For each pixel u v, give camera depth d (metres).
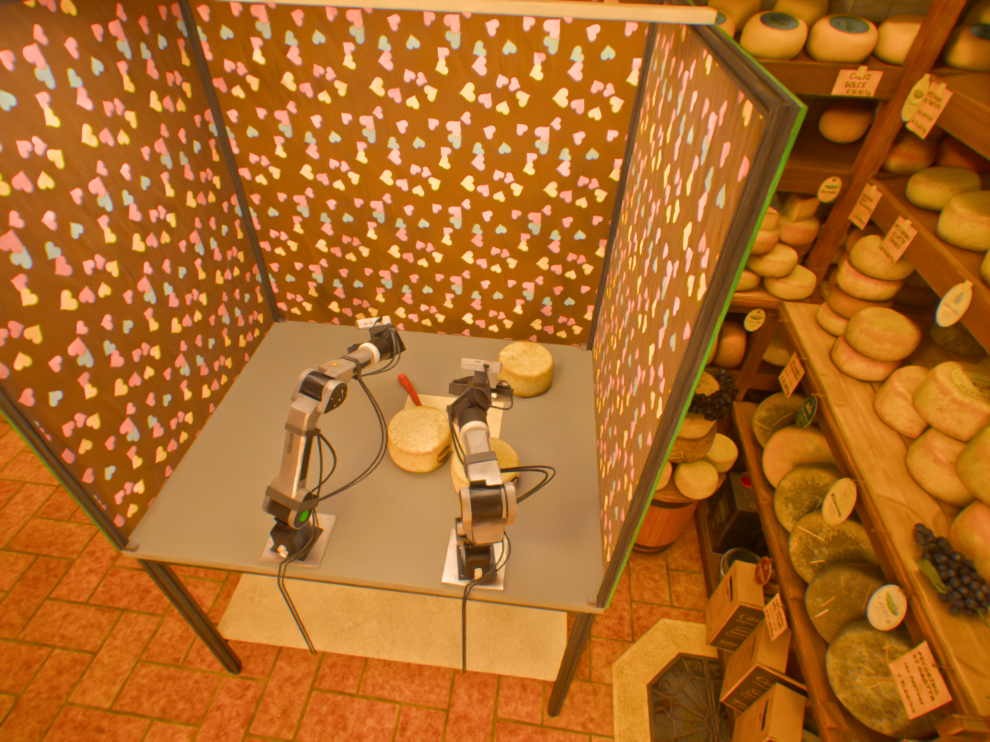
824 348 1.543
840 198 1.620
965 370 1.173
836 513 1.261
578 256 1.640
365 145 1.485
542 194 1.522
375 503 1.380
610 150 1.421
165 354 1.362
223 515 1.344
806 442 1.620
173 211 1.340
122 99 1.147
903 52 1.387
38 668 1.834
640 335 1.091
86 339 1.113
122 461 1.248
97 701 1.764
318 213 1.641
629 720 1.759
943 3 1.268
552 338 1.862
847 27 1.393
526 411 1.634
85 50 1.045
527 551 1.291
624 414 1.180
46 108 0.975
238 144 1.523
